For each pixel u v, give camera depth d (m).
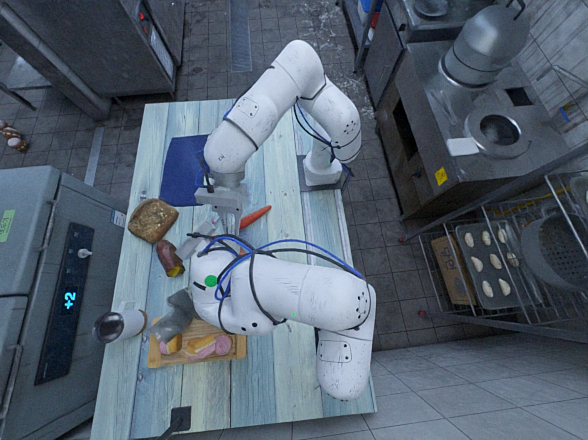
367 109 2.104
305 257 0.842
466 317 1.117
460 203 1.413
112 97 2.130
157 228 0.813
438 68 1.286
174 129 1.026
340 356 0.300
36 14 1.384
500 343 1.328
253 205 0.908
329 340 0.315
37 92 2.145
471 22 1.088
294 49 0.389
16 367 0.648
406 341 1.480
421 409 0.758
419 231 1.438
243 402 0.696
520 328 0.849
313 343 0.749
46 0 1.329
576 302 1.192
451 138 1.132
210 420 0.681
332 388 0.296
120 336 0.660
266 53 2.334
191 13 2.531
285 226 0.880
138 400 0.696
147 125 1.032
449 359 1.174
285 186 0.936
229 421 0.680
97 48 1.597
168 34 1.891
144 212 0.805
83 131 2.003
